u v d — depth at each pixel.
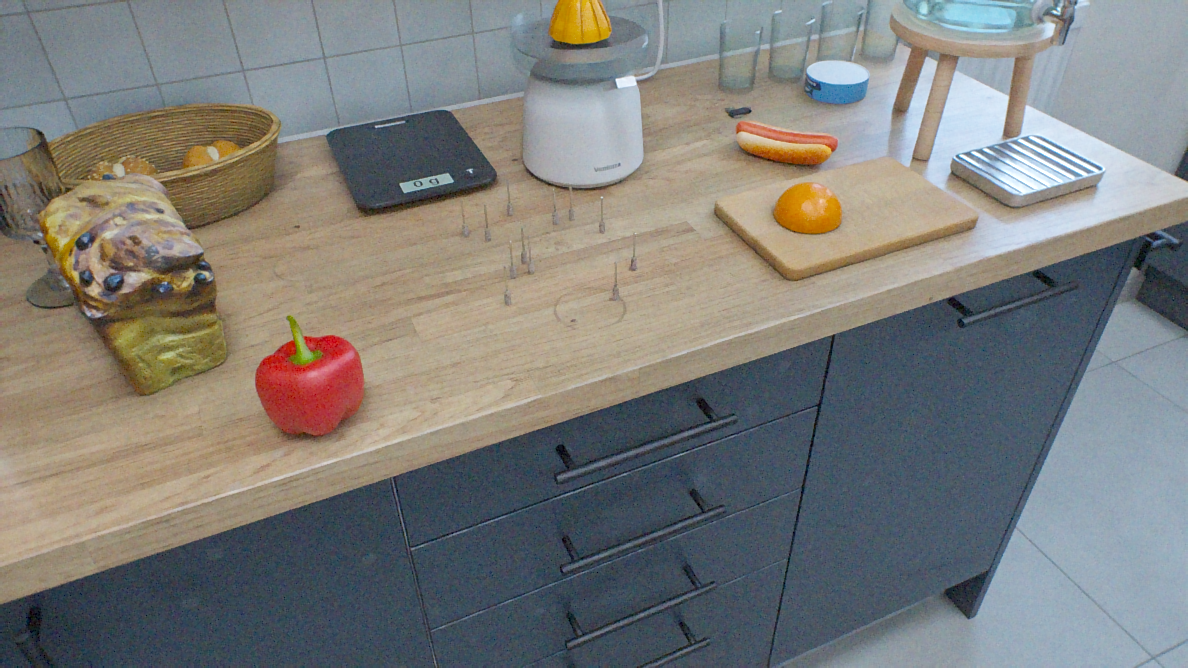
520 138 1.152
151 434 0.729
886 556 1.311
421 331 0.832
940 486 1.253
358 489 0.785
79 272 0.698
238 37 1.063
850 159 1.089
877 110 1.199
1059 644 1.562
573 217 0.984
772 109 1.209
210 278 0.740
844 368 0.989
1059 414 1.277
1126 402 2.043
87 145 1.017
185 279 0.726
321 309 0.862
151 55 1.036
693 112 1.206
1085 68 1.750
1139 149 1.983
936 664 1.534
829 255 0.893
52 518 0.661
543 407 0.766
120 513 0.664
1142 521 1.773
